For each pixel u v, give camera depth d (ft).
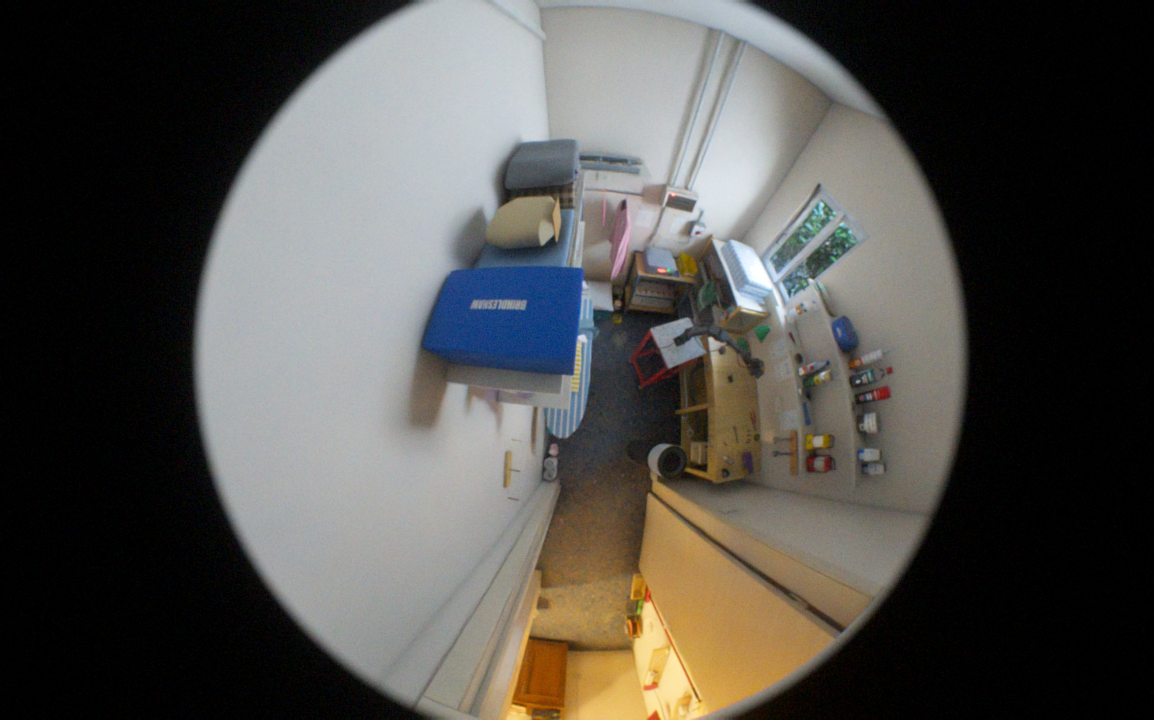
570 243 1.823
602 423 7.214
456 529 1.303
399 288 0.875
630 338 8.324
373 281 0.674
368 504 0.549
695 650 1.141
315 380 0.395
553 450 6.083
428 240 1.029
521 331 1.147
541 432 5.856
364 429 0.644
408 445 0.970
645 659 2.330
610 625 4.019
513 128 1.601
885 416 1.008
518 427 3.561
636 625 3.626
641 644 3.007
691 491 4.626
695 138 2.666
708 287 5.503
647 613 3.760
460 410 1.678
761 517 2.183
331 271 0.422
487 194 1.615
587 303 5.483
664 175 3.847
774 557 1.184
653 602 3.582
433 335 1.141
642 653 2.647
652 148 3.199
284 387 0.257
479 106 0.890
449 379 1.442
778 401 3.817
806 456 2.338
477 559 1.505
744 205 3.915
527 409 4.201
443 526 1.137
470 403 1.873
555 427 4.427
